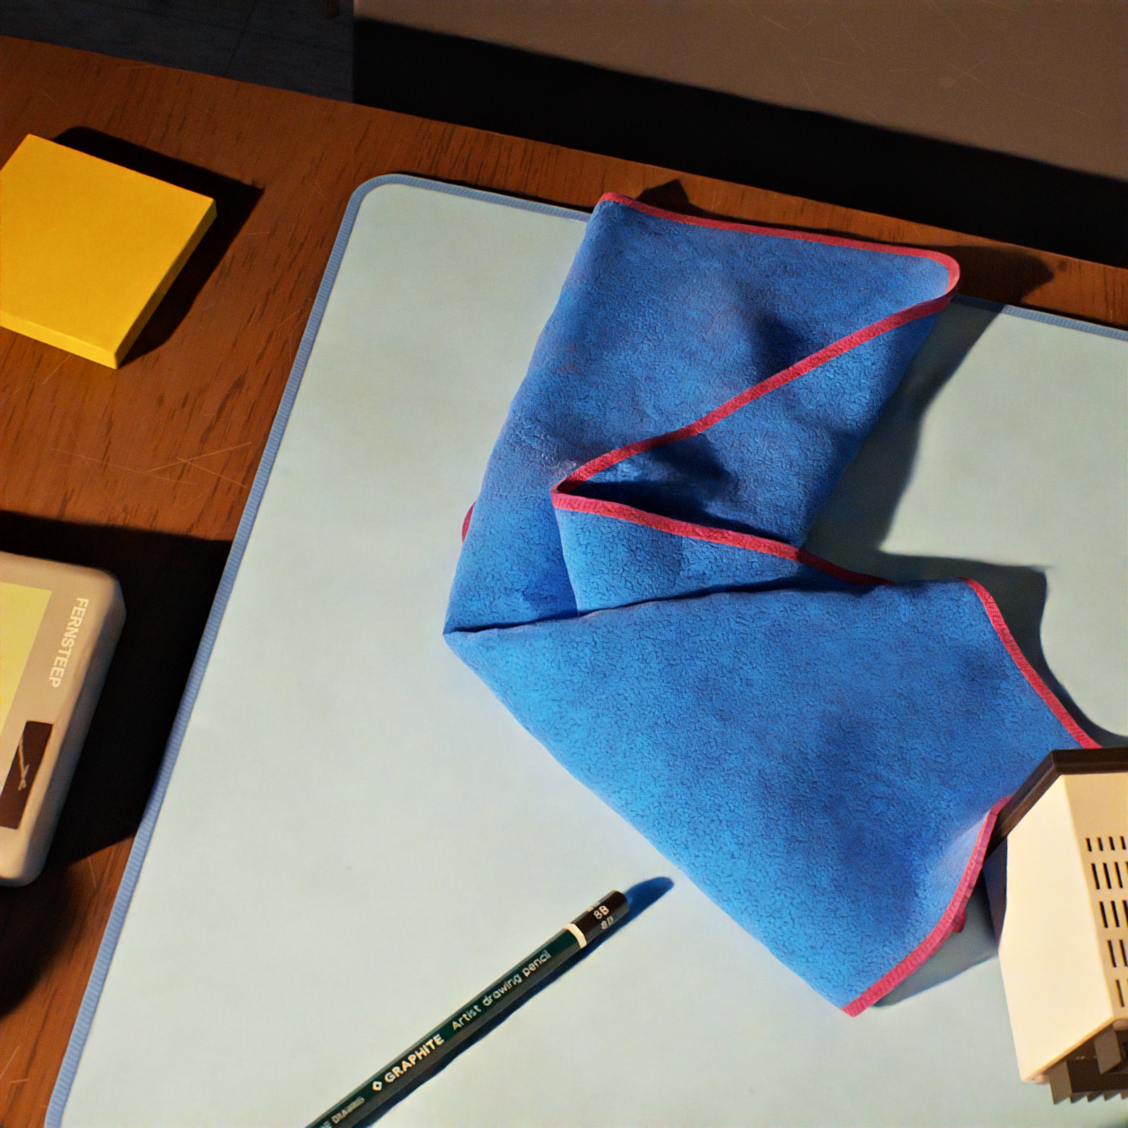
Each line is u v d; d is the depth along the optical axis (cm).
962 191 81.0
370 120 69.0
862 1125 51.3
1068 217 81.0
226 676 56.5
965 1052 52.7
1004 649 59.1
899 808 55.3
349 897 53.4
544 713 55.2
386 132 68.7
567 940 52.5
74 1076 50.0
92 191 64.9
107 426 61.0
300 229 66.0
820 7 73.9
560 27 77.5
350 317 63.9
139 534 59.1
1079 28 72.1
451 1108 50.6
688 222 67.2
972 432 63.9
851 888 53.0
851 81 76.9
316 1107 50.2
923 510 62.0
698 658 55.7
